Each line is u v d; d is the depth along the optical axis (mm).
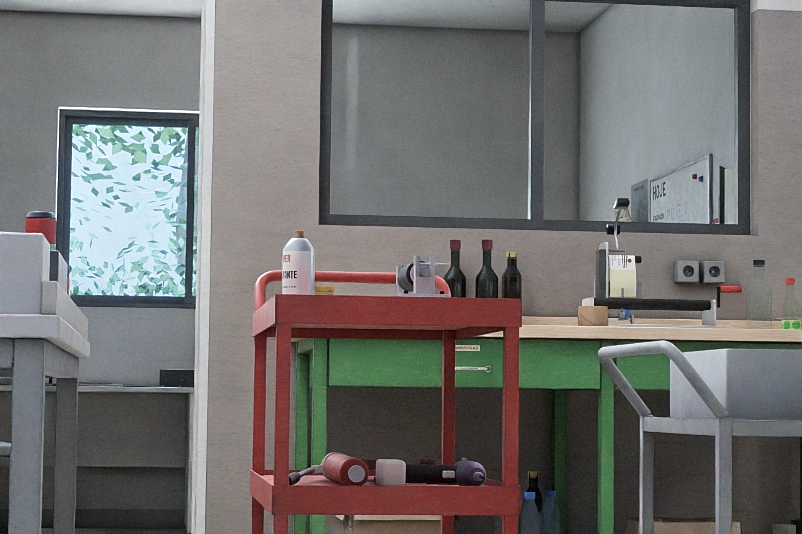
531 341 5411
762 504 6212
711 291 6240
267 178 6063
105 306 9757
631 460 6162
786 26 6343
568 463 6132
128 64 9774
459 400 6097
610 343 5453
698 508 6181
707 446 6201
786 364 3519
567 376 5418
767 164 6299
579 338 5422
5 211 9633
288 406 3294
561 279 6173
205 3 6155
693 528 5643
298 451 5940
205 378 5989
